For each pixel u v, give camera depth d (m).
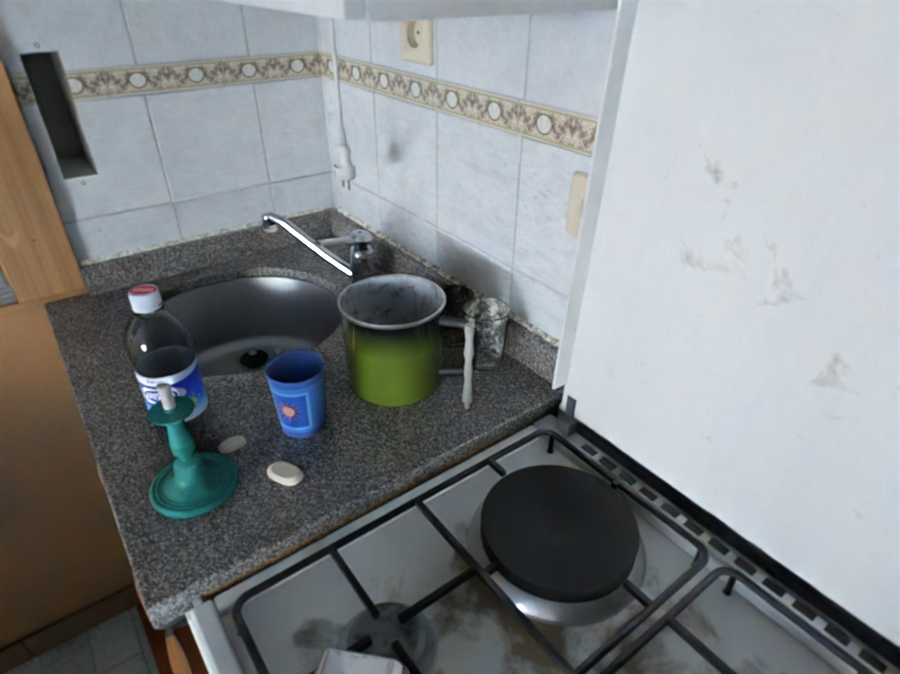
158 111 1.060
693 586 0.645
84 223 1.068
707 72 0.535
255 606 0.622
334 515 0.682
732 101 0.525
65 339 0.984
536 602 0.609
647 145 0.605
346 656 0.493
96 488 1.315
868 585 0.548
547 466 0.742
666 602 0.628
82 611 1.425
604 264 0.695
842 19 0.443
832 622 0.593
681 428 0.671
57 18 0.919
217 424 0.806
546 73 0.730
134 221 1.117
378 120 1.085
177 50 1.036
